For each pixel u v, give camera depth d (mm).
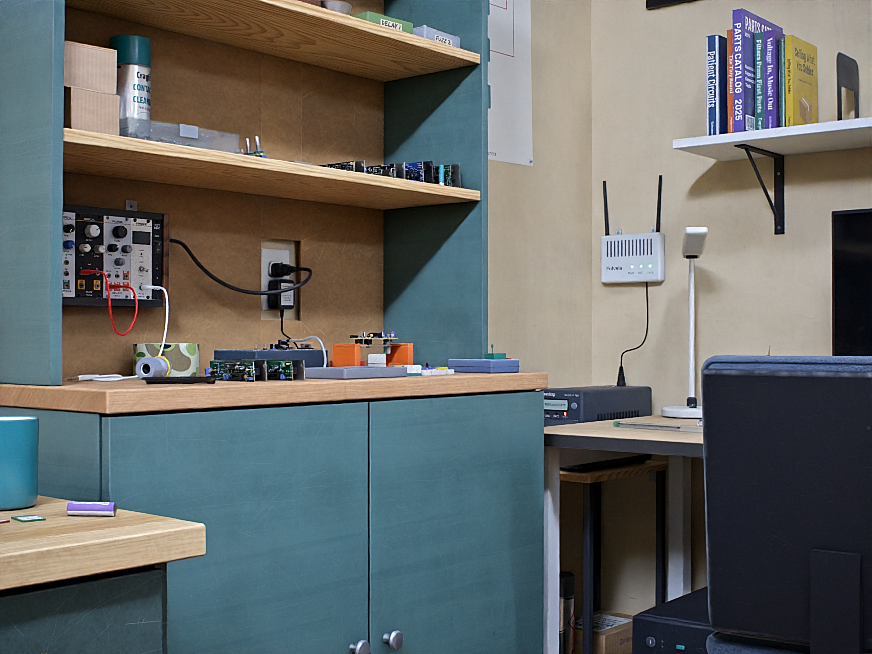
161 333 1949
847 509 1626
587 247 2985
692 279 2719
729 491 1729
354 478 1751
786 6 2663
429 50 2105
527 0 2789
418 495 1862
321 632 1696
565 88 2913
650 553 2886
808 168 2629
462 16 2238
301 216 2195
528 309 2787
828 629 1636
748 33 2517
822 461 1642
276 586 1630
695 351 2811
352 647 1738
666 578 2857
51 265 1508
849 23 2567
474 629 1971
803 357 1681
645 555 2895
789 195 2658
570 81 2930
